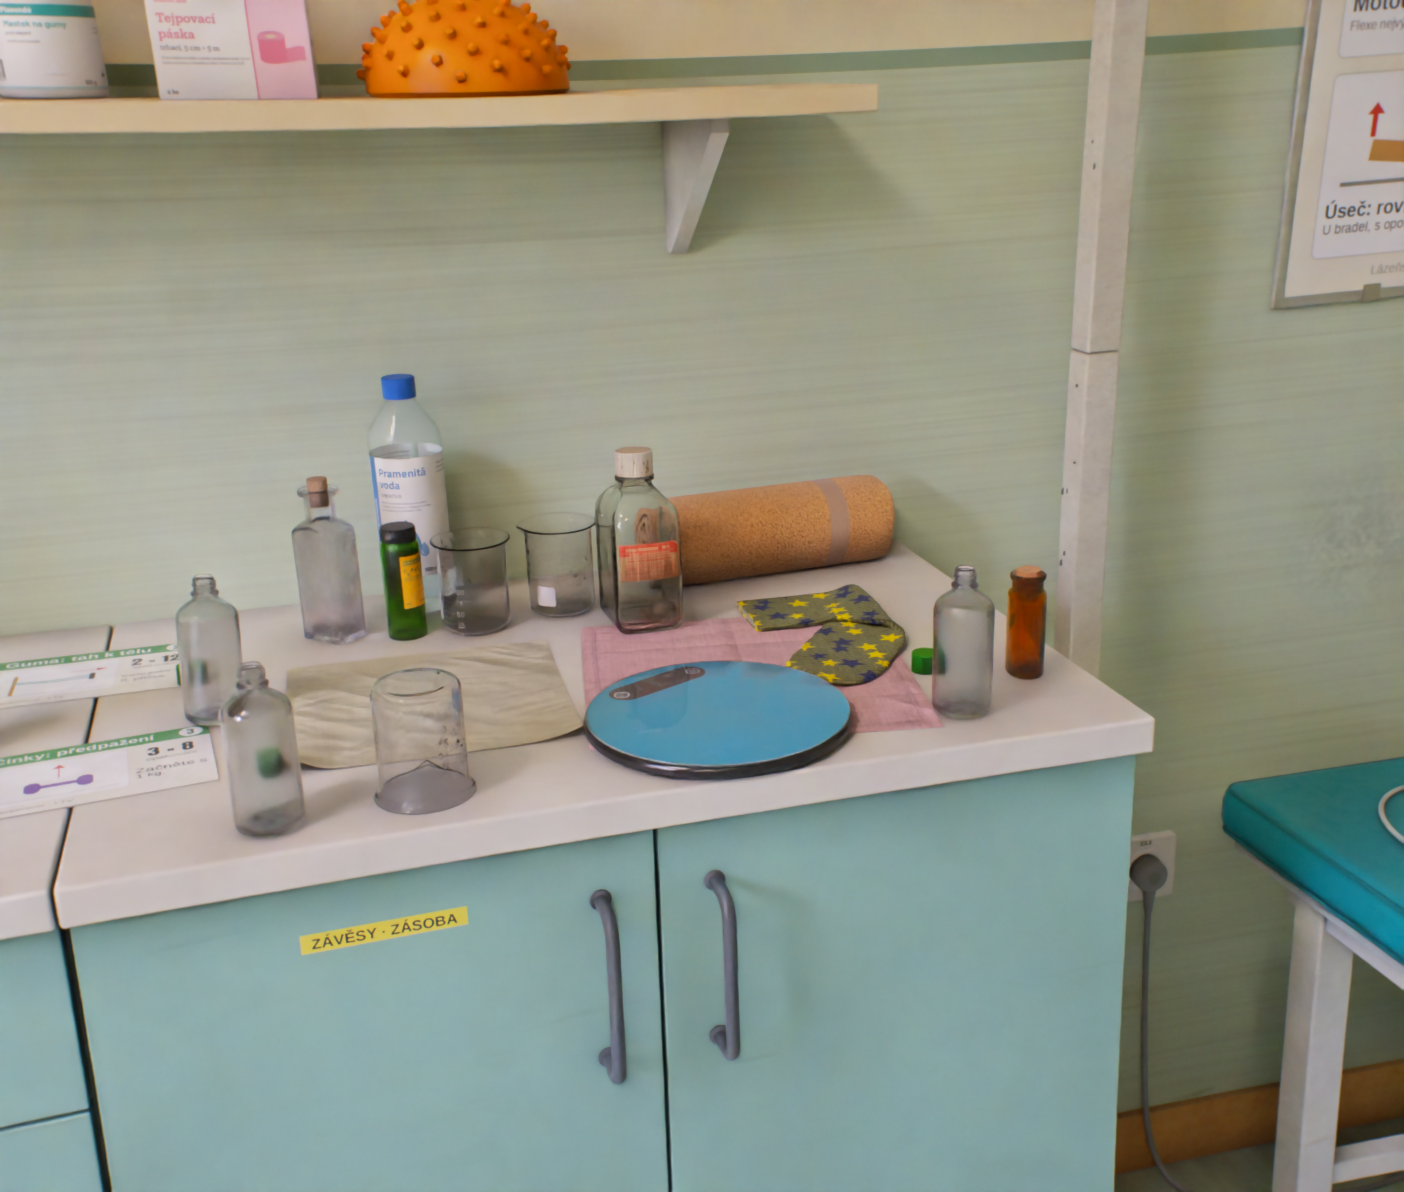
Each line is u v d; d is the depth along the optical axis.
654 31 1.366
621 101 1.182
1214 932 1.880
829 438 1.535
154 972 1.001
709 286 1.452
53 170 1.273
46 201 1.278
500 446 1.444
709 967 1.120
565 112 1.173
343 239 1.348
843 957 1.151
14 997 0.981
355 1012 1.051
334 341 1.373
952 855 1.149
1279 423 1.676
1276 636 1.766
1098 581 1.562
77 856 0.984
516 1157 1.125
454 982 1.065
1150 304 1.587
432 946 1.052
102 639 1.358
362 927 1.032
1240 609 1.740
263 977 1.024
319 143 1.319
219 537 1.399
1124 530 1.665
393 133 1.333
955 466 1.584
